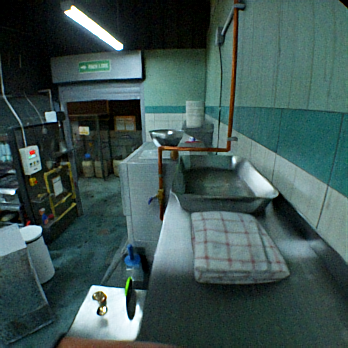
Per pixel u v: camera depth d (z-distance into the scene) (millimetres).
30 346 1473
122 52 2555
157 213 1107
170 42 2624
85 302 1024
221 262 247
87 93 2881
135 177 1044
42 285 2128
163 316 206
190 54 2600
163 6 2481
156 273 263
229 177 613
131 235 1169
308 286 235
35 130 2479
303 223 332
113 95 2871
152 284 246
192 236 313
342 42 226
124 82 2804
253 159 632
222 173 649
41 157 2620
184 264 279
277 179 453
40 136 2576
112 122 5391
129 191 1077
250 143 666
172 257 292
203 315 207
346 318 187
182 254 298
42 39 2681
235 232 306
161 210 1047
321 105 289
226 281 246
